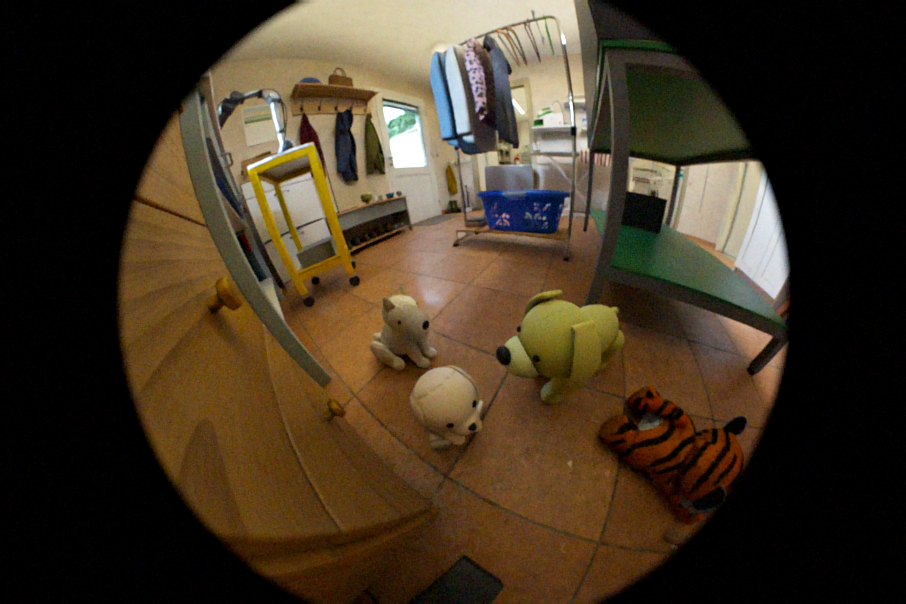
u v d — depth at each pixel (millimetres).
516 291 750
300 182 1065
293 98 735
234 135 511
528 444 288
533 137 1857
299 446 85
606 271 411
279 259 1120
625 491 144
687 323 386
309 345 624
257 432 56
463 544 146
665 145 427
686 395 220
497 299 722
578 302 627
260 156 706
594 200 1914
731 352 202
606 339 289
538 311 284
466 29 664
